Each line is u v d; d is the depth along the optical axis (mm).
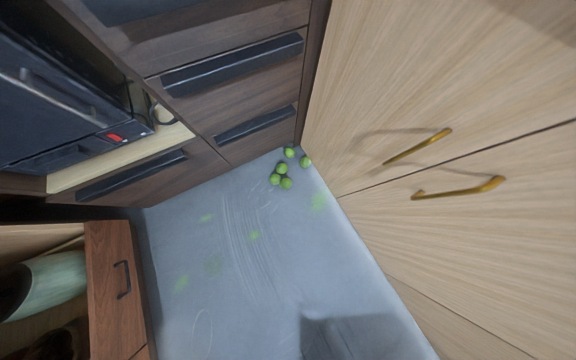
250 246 628
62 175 355
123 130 338
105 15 149
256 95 366
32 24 214
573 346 172
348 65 272
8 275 349
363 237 562
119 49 193
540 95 121
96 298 398
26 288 342
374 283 583
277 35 272
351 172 429
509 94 133
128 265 476
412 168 251
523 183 150
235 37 242
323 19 284
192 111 320
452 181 206
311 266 603
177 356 509
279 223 661
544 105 121
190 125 349
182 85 239
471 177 185
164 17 187
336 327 536
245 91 341
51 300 378
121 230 538
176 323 540
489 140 157
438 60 164
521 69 123
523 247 172
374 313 550
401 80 206
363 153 345
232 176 738
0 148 259
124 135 349
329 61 309
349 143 375
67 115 264
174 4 164
